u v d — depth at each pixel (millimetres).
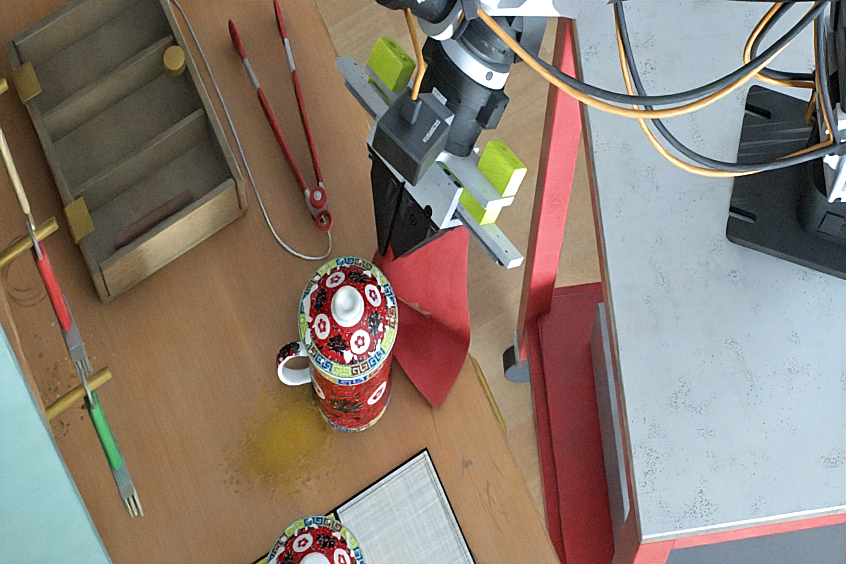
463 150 1270
